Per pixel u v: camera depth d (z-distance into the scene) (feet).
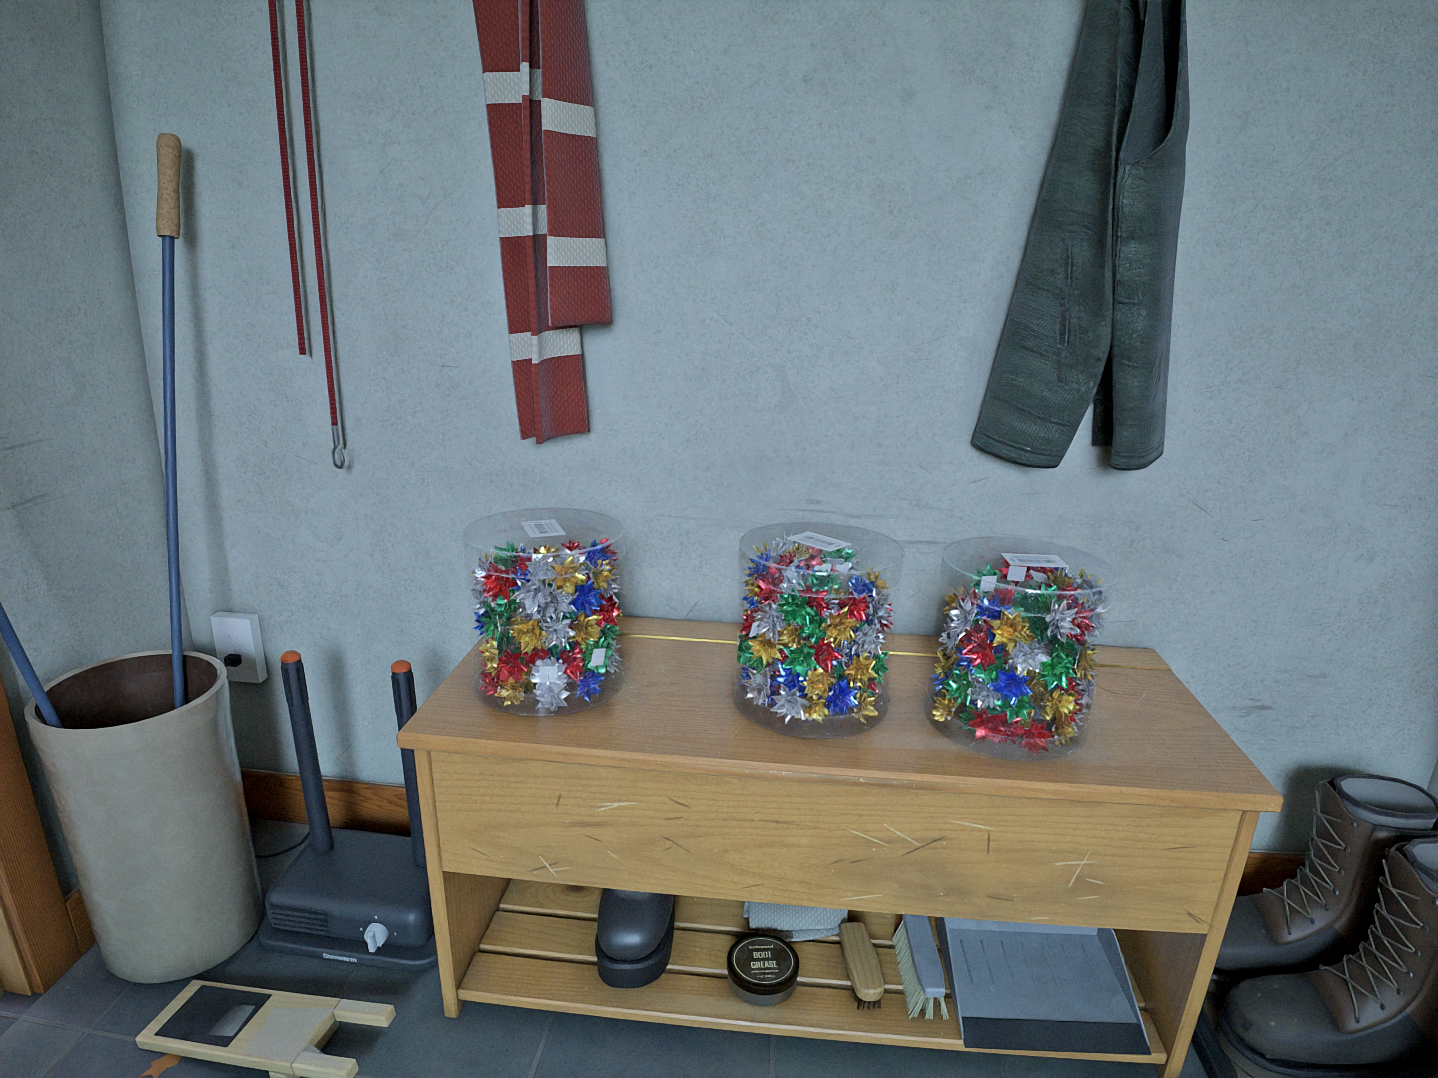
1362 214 3.518
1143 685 3.764
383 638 4.625
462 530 4.383
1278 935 3.818
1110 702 3.605
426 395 4.181
